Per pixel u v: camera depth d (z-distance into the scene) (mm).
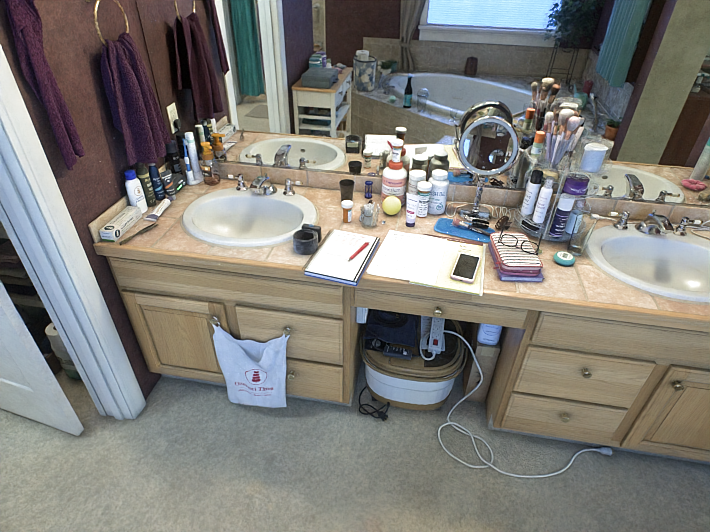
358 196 1920
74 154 1393
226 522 1636
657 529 1643
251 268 1532
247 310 1681
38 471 1776
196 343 1843
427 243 1624
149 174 1793
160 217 1753
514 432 1941
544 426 1763
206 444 1881
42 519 1633
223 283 1619
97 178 1583
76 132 1389
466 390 2042
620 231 1699
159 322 1808
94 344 1698
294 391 1912
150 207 1814
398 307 1540
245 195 1876
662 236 1676
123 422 1957
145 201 1774
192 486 1739
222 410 2014
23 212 1356
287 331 1665
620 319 1389
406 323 2010
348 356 1755
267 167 1960
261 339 1758
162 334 1848
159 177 1813
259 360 1822
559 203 1569
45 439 1886
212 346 1837
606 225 1765
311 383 1861
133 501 1690
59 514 1648
